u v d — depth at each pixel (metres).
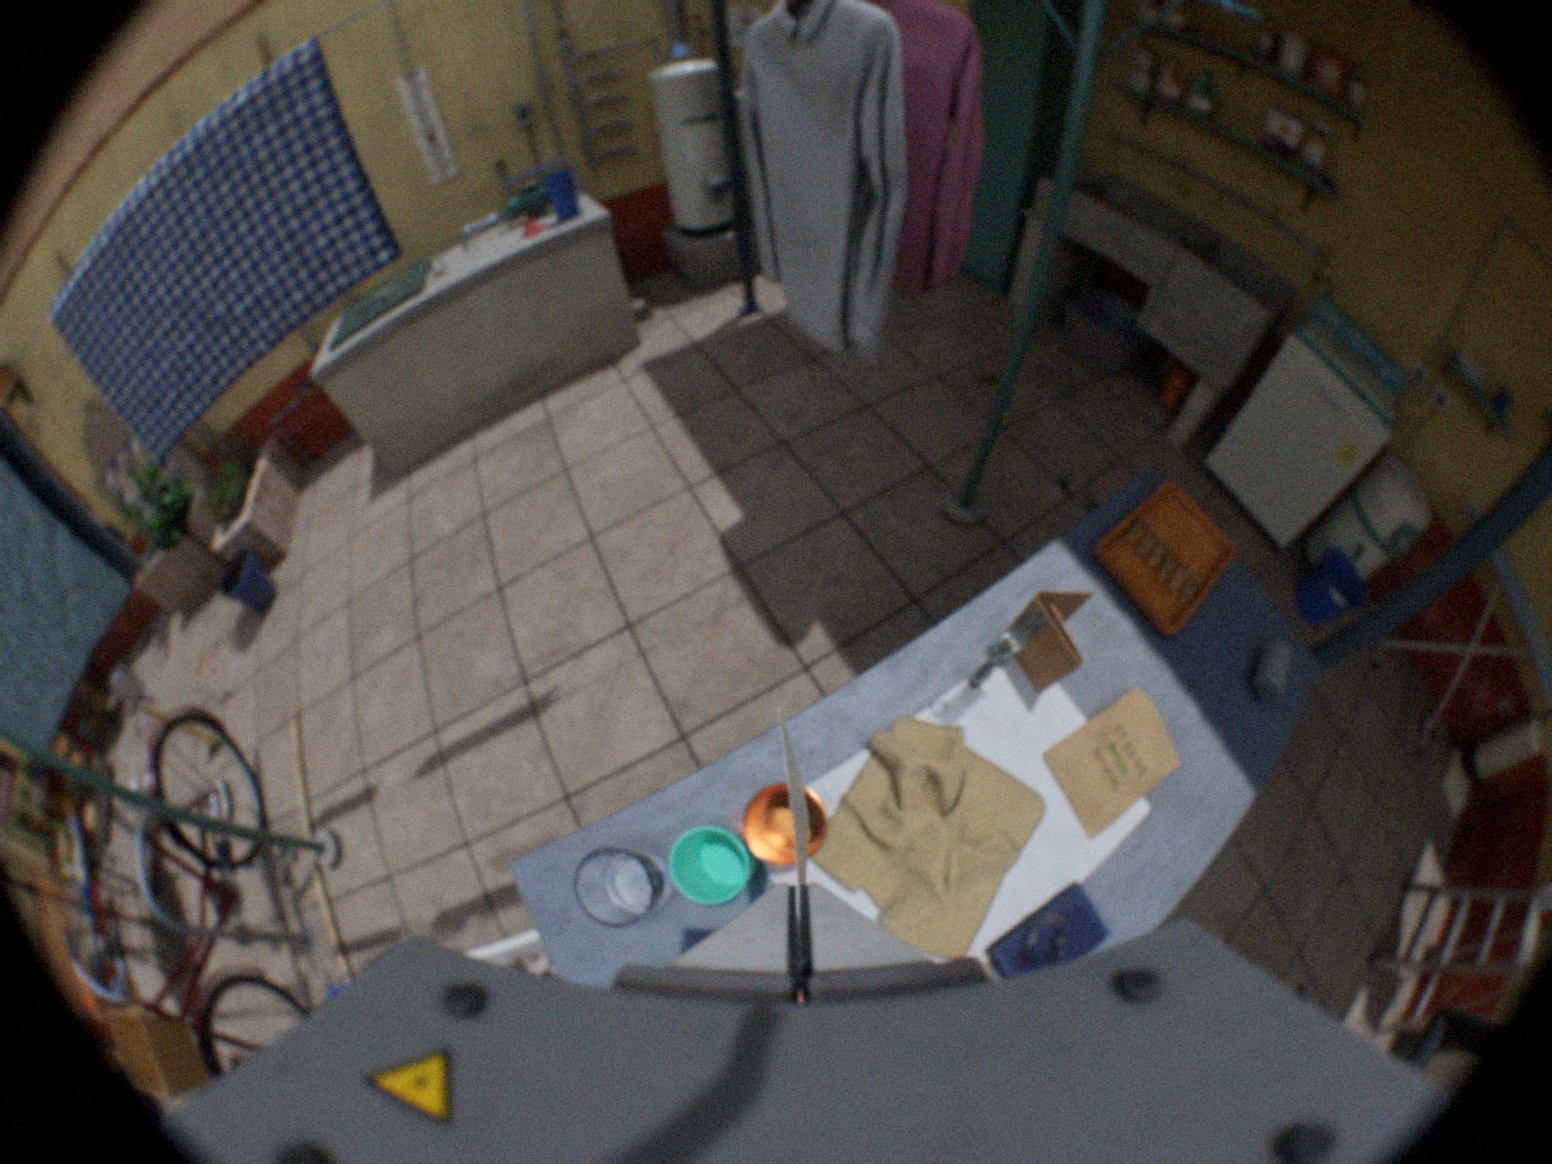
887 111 0.481
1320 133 0.602
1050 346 2.237
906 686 0.574
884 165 0.575
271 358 1.553
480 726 1.327
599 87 1.657
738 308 2.459
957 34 0.429
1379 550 1.038
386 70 0.935
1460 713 0.742
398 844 1.090
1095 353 2.037
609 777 1.256
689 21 1.531
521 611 1.548
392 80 1.000
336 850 1.010
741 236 2.044
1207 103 0.966
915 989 0.056
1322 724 1.095
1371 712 1.050
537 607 1.555
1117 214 1.428
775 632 1.479
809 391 2.054
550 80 1.491
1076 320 2.006
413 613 1.556
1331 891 0.738
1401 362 0.840
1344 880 0.737
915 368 2.124
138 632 1.434
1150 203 1.623
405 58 0.939
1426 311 0.607
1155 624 0.580
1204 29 0.715
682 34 1.432
